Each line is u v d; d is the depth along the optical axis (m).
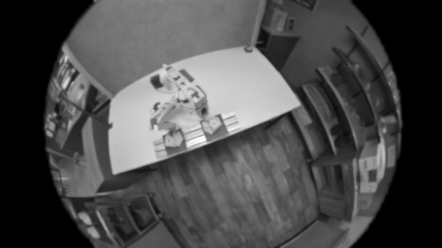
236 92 0.775
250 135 1.455
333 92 0.707
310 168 1.270
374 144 0.312
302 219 0.996
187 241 0.910
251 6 0.529
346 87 0.613
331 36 0.554
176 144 0.597
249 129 1.482
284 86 0.813
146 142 0.646
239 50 0.949
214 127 0.577
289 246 0.684
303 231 0.854
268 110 0.734
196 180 1.256
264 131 1.475
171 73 0.472
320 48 0.829
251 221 1.064
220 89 0.781
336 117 1.012
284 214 1.071
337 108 0.950
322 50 0.818
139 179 1.202
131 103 0.745
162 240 0.650
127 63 0.606
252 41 0.919
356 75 0.375
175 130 0.611
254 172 1.299
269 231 0.981
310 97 1.082
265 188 1.225
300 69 1.372
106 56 0.406
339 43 0.507
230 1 0.466
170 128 0.538
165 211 1.076
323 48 0.784
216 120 0.650
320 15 0.466
